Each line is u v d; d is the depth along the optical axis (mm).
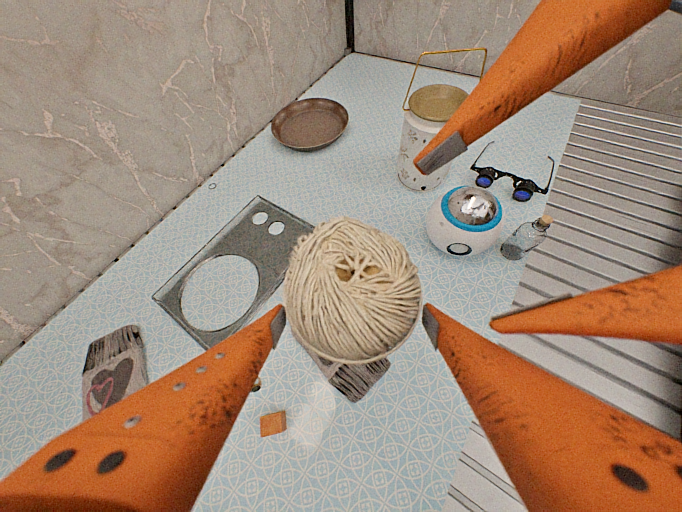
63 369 415
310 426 345
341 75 781
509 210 485
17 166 354
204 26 469
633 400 329
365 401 353
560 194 505
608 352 358
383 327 115
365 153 600
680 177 489
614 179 502
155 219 553
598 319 64
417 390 354
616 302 62
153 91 448
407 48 761
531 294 407
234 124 614
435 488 303
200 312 441
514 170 532
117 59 391
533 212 478
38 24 317
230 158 641
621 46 537
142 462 53
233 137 627
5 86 317
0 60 306
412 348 381
